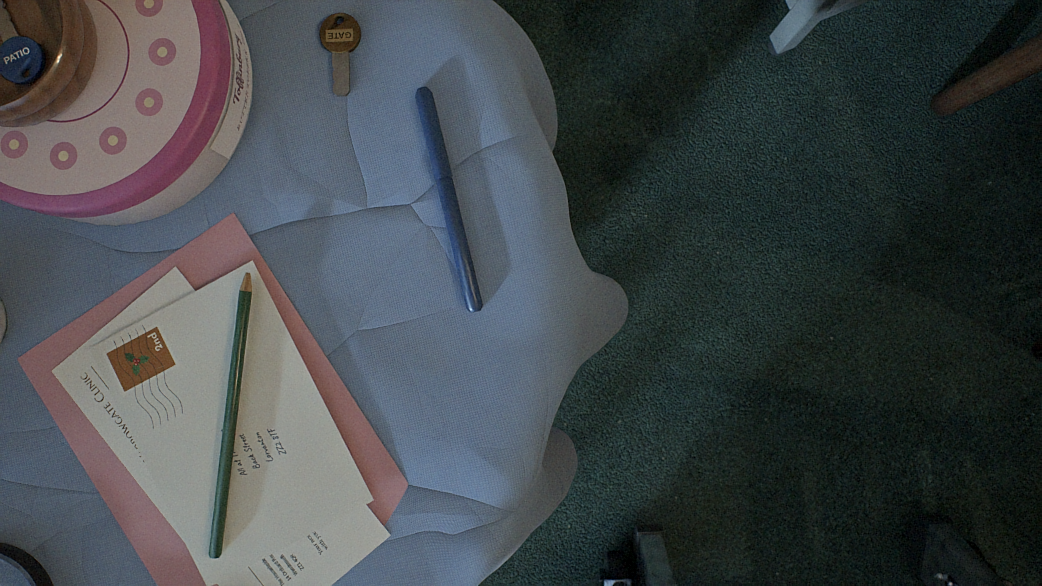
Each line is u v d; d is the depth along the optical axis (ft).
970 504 3.548
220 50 1.358
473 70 1.513
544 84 2.072
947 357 3.584
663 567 3.131
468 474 1.470
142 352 1.495
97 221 1.464
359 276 1.511
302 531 1.469
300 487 1.474
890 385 3.583
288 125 1.530
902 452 3.566
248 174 1.527
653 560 3.176
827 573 3.545
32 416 1.511
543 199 1.499
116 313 1.515
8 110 1.250
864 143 3.643
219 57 1.355
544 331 1.484
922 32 3.665
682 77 3.678
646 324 3.622
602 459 3.594
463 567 1.445
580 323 1.553
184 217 1.525
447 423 1.487
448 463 1.478
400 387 1.498
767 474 3.574
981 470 3.554
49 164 1.339
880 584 3.538
